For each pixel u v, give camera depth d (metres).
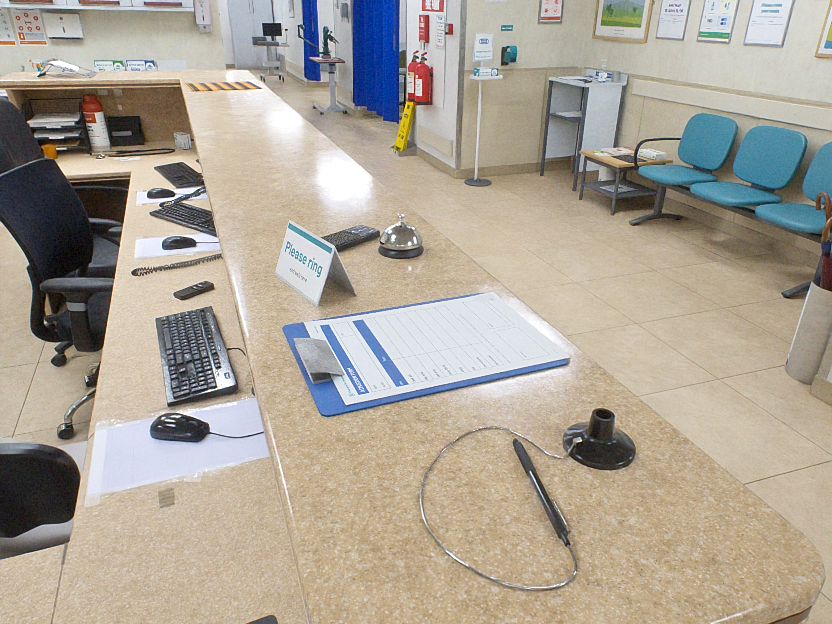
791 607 0.494
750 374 3.024
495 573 0.504
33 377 2.955
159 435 1.287
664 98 5.251
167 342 1.618
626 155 5.307
